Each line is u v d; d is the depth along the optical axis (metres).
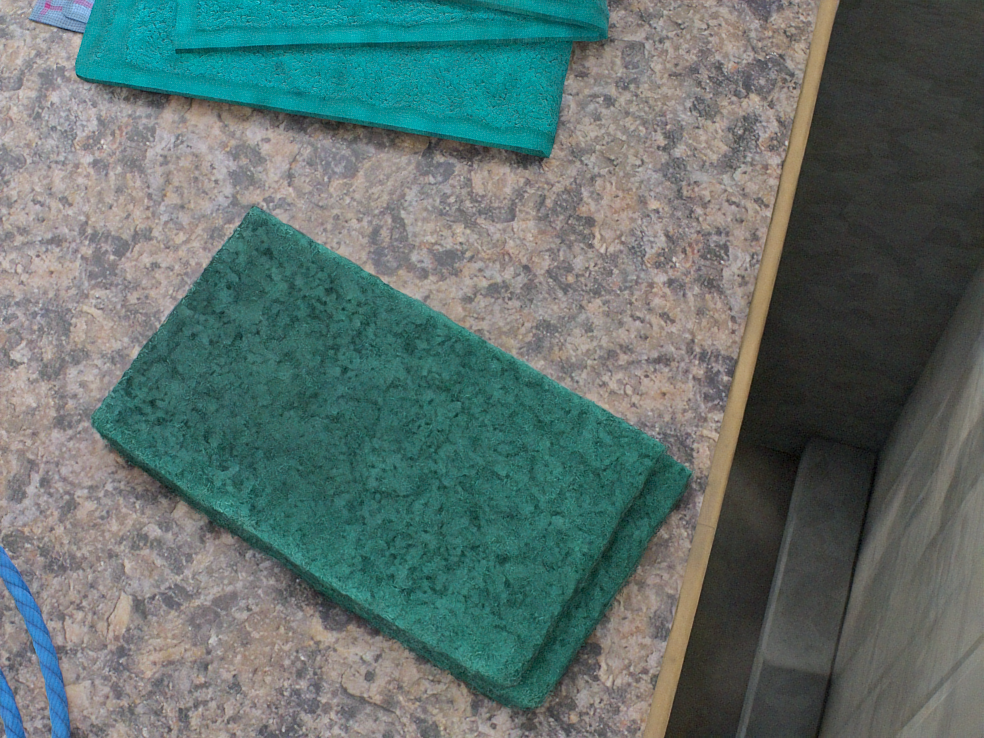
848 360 1.396
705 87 0.712
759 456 1.575
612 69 0.715
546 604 0.608
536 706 0.603
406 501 0.622
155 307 0.671
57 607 0.624
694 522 0.639
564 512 0.622
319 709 0.610
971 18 0.993
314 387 0.639
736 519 1.552
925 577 1.113
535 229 0.685
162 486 0.642
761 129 0.704
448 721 0.609
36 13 0.723
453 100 0.697
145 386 0.639
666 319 0.671
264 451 0.629
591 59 0.716
